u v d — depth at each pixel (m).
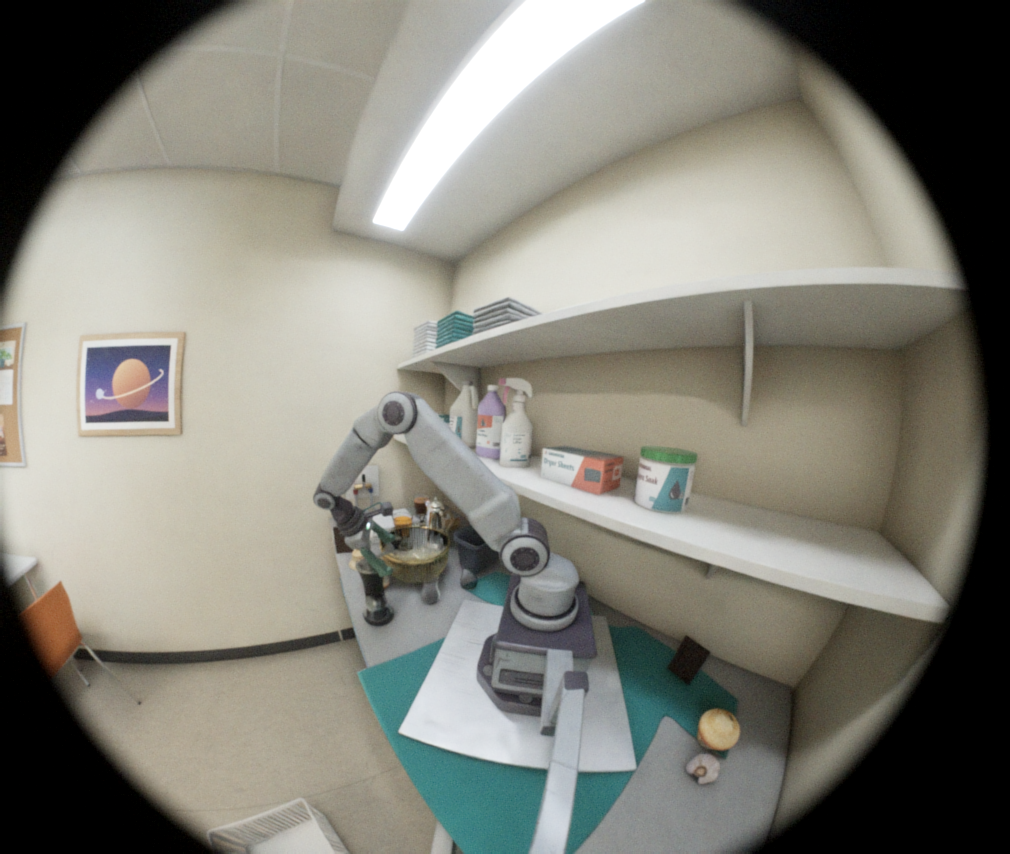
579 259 0.714
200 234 0.555
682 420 0.511
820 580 0.122
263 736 0.421
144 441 0.545
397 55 0.213
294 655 0.933
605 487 0.499
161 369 0.567
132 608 0.405
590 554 0.714
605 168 0.564
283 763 0.347
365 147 0.505
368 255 1.081
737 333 0.330
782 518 0.284
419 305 1.298
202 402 0.718
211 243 0.603
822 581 0.119
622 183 0.535
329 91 0.359
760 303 0.214
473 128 0.435
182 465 0.671
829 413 0.239
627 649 0.457
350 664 0.998
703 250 0.411
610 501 0.451
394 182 0.641
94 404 0.353
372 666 0.403
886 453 0.136
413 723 0.279
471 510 0.375
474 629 0.549
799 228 0.214
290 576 0.994
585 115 0.382
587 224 0.667
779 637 0.250
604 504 0.436
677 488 0.367
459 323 0.843
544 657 0.303
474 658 0.454
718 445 0.441
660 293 0.296
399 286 1.213
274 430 0.940
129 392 0.474
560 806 0.062
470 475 0.370
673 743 0.194
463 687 0.374
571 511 0.442
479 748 0.241
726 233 0.354
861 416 0.182
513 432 0.699
